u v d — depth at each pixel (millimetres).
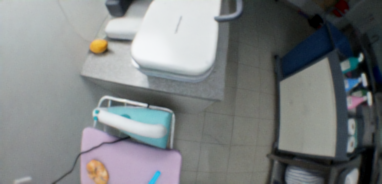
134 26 425
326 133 659
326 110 704
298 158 997
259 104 1428
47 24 192
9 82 87
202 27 361
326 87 732
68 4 249
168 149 392
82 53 409
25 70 144
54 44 247
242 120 1351
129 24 425
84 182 290
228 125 1316
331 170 482
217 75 498
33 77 179
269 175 1225
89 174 287
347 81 592
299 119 973
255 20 1778
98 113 267
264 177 1213
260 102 1437
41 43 189
